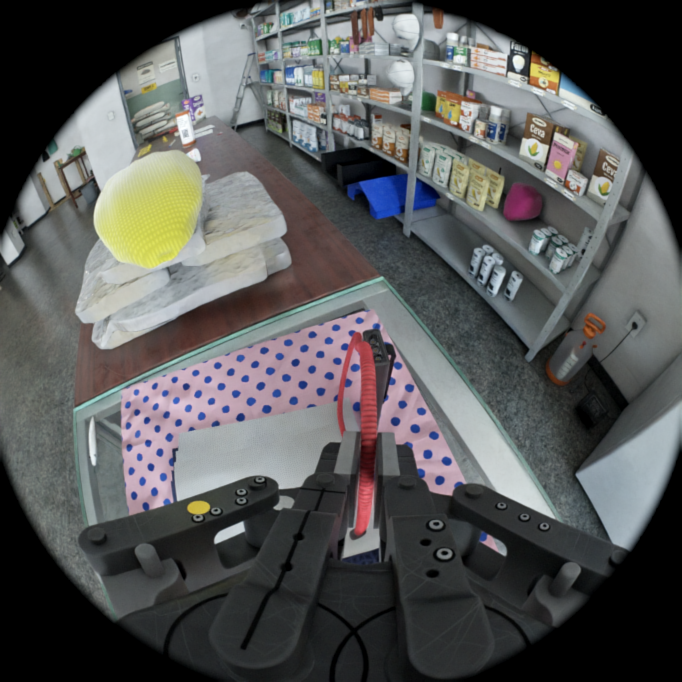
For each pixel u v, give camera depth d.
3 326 1.889
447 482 0.309
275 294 0.480
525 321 1.470
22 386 1.447
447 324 1.600
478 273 1.633
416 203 2.041
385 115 2.114
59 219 3.269
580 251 1.131
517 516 0.061
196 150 0.906
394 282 1.790
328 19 1.535
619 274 1.030
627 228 0.879
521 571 0.051
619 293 1.068
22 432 1.232
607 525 0.821
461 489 0.078
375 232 2.089
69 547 0.880
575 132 0.873
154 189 0.318
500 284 1.504
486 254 1.556
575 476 1.068
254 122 4.372
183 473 0.309
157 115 4.645
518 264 1.699
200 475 0.308
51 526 0.921
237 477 0.308
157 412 0.368
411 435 0.343
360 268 0.507
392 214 2.034
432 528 0.056
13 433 1.217
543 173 0.904
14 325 1.865
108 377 0.402
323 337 0.427
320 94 2.607
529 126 0.831
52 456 1.170
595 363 1.347
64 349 1.627
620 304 1.082
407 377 0.387
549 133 0.769
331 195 2.438
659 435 0.568
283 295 0.478
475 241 1.868
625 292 1.028
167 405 0.374
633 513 0.673
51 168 3.282
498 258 1.506
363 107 2.299
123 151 3.055
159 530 0.055
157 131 4.977
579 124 0.822
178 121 0.976
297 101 2.665
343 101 2.509
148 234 0.312
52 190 3.631
